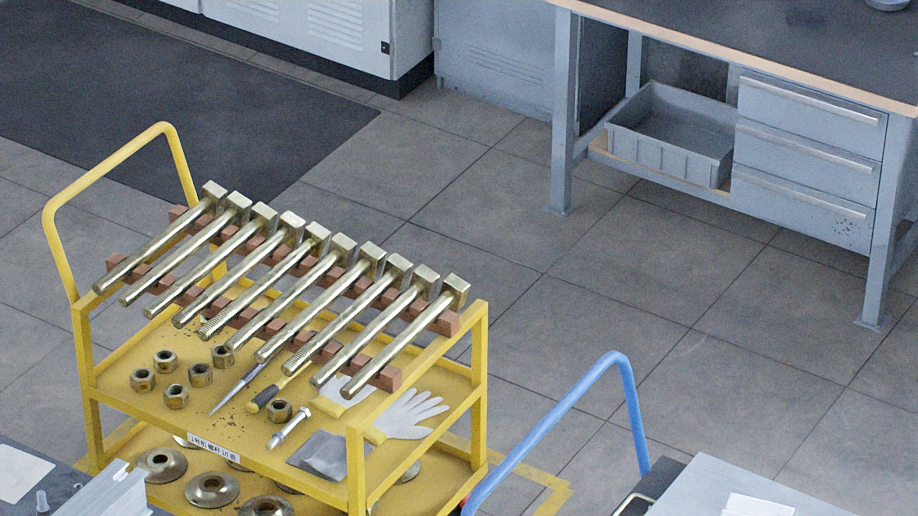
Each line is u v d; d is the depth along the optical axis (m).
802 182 6.632
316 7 7.643
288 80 7.820
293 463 5.559
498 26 7.484
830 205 6.575
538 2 7.341
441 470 5.970
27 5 8.216
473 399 5.757
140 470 5.095
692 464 5.307
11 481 5.300
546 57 7.438
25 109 7.658
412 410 5.709
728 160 6.982
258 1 7.778
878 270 6.636
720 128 7.206
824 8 6.655
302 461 5.564
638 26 6.613
